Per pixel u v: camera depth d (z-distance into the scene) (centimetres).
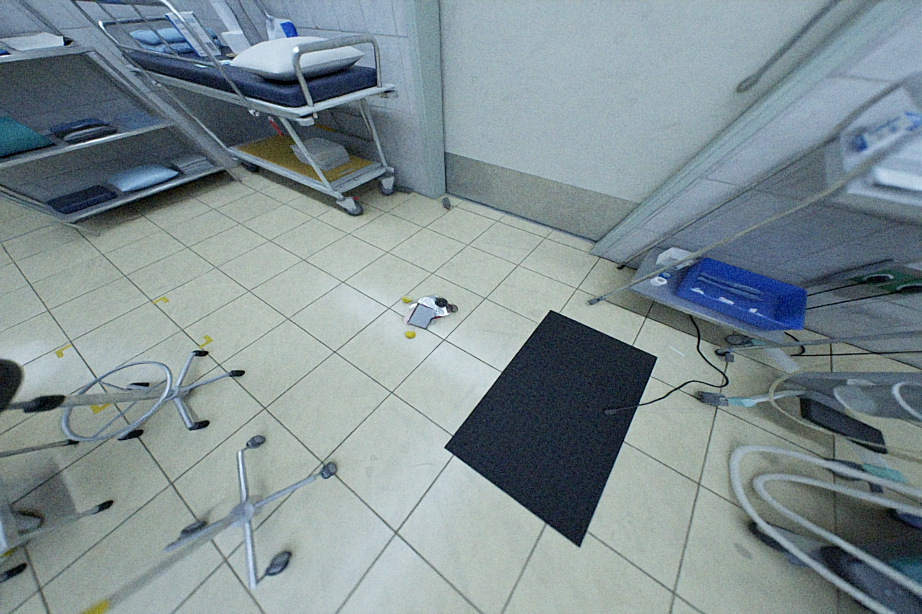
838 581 51.3
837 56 49.8
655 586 63.1
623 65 75.1
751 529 67.3
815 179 66.9
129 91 141.9
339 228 153.0
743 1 56.3
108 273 132.2
